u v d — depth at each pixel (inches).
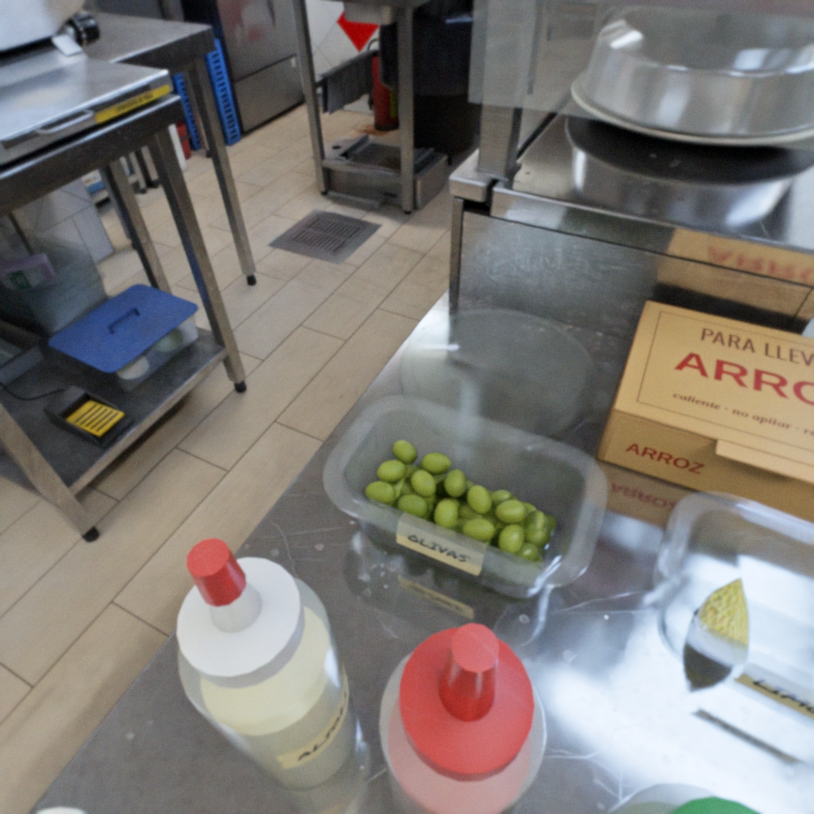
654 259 19.01
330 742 10.24
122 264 91.07
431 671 7.21
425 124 106.30
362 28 123.00
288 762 9.70
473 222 21.32
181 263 90.85
